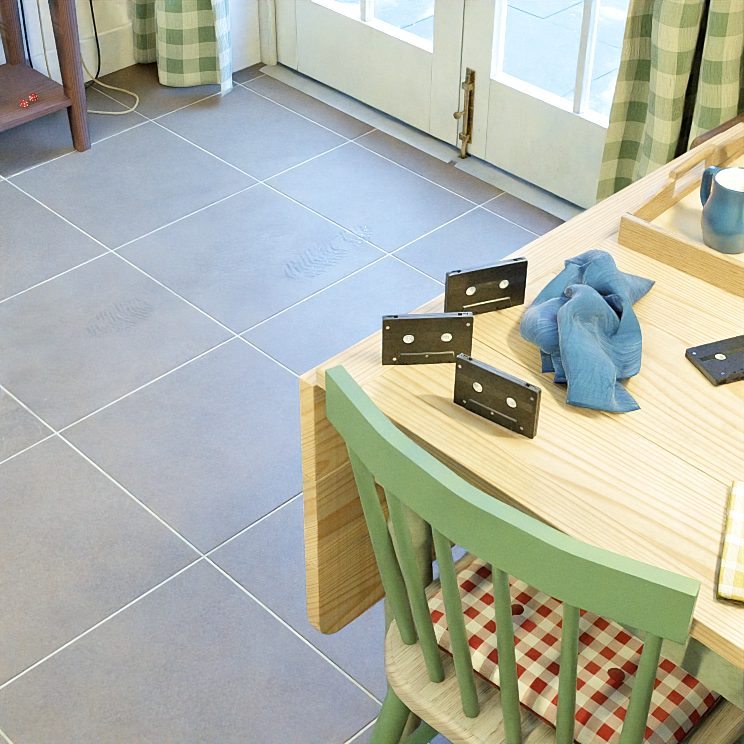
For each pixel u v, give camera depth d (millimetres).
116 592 2209
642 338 1523
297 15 3624
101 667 2086
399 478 1223
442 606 1547
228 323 2807
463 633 1351
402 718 1618
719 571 1225
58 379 2654
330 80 3644
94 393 2620
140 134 3459
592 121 3024
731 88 2377
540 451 1369
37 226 3103
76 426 2541
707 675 1299
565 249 1669
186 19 3484
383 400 1432
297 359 2712
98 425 2544
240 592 2212
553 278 1549
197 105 3590
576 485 1329
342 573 1731
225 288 2909
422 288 2915
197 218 3135
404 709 1609
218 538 2310
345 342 2758
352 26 3479
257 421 2557
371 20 3455
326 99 3614
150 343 2750
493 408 1395
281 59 3762
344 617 1788
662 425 1403
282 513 2360
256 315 2830
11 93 3309
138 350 2731
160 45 3544
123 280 2930
